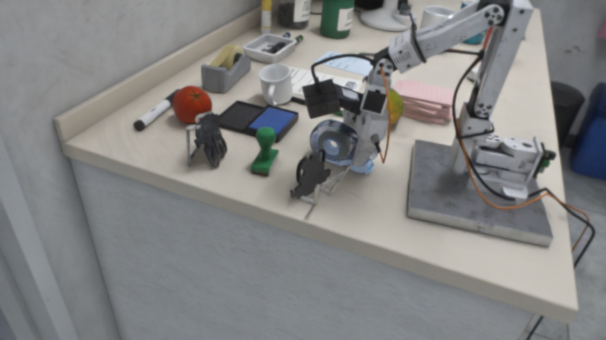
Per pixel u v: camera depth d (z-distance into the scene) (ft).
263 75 2.753
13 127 2.032
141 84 2.718
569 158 7.538
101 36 2.372
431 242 1.890
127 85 2.604
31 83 2.056
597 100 6.670
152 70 2.778
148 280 2.759
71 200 2.505
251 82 3.006
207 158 2.264
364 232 1.910
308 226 1.946
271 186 2.118
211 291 2.560
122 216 2.497
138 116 2.548
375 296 2.070
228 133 2.469
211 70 2.768
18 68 1.972
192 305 2.720
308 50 3.547
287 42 3.506
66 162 2.392
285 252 2.142
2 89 1.929
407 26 4.080
